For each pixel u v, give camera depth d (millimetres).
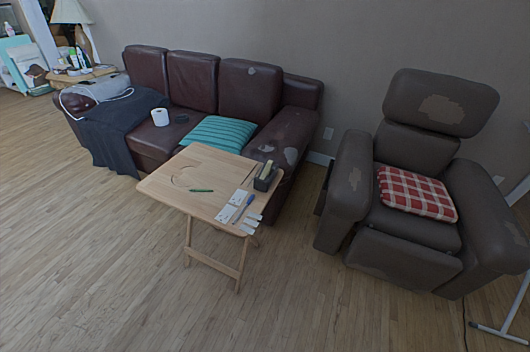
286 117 1382
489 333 971
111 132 1432
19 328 844
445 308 1074
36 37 2667
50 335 848
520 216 1660
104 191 1560
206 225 1404
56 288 1007
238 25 1584
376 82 1443
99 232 1290
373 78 1436
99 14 2029
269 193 772
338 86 1565
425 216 959
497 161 1391
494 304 1088
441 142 1144
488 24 1017
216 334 939
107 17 2013
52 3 3137
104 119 1459
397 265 962
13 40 2512
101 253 1185
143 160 1543
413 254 892
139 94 1619
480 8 994
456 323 1014
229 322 982
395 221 968
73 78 1913
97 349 840
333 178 1001
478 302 1099
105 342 864
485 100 935
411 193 1013
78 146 1981
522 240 734
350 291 1133
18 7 2471
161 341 896
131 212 1433
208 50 1811
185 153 925
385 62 1349
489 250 762
